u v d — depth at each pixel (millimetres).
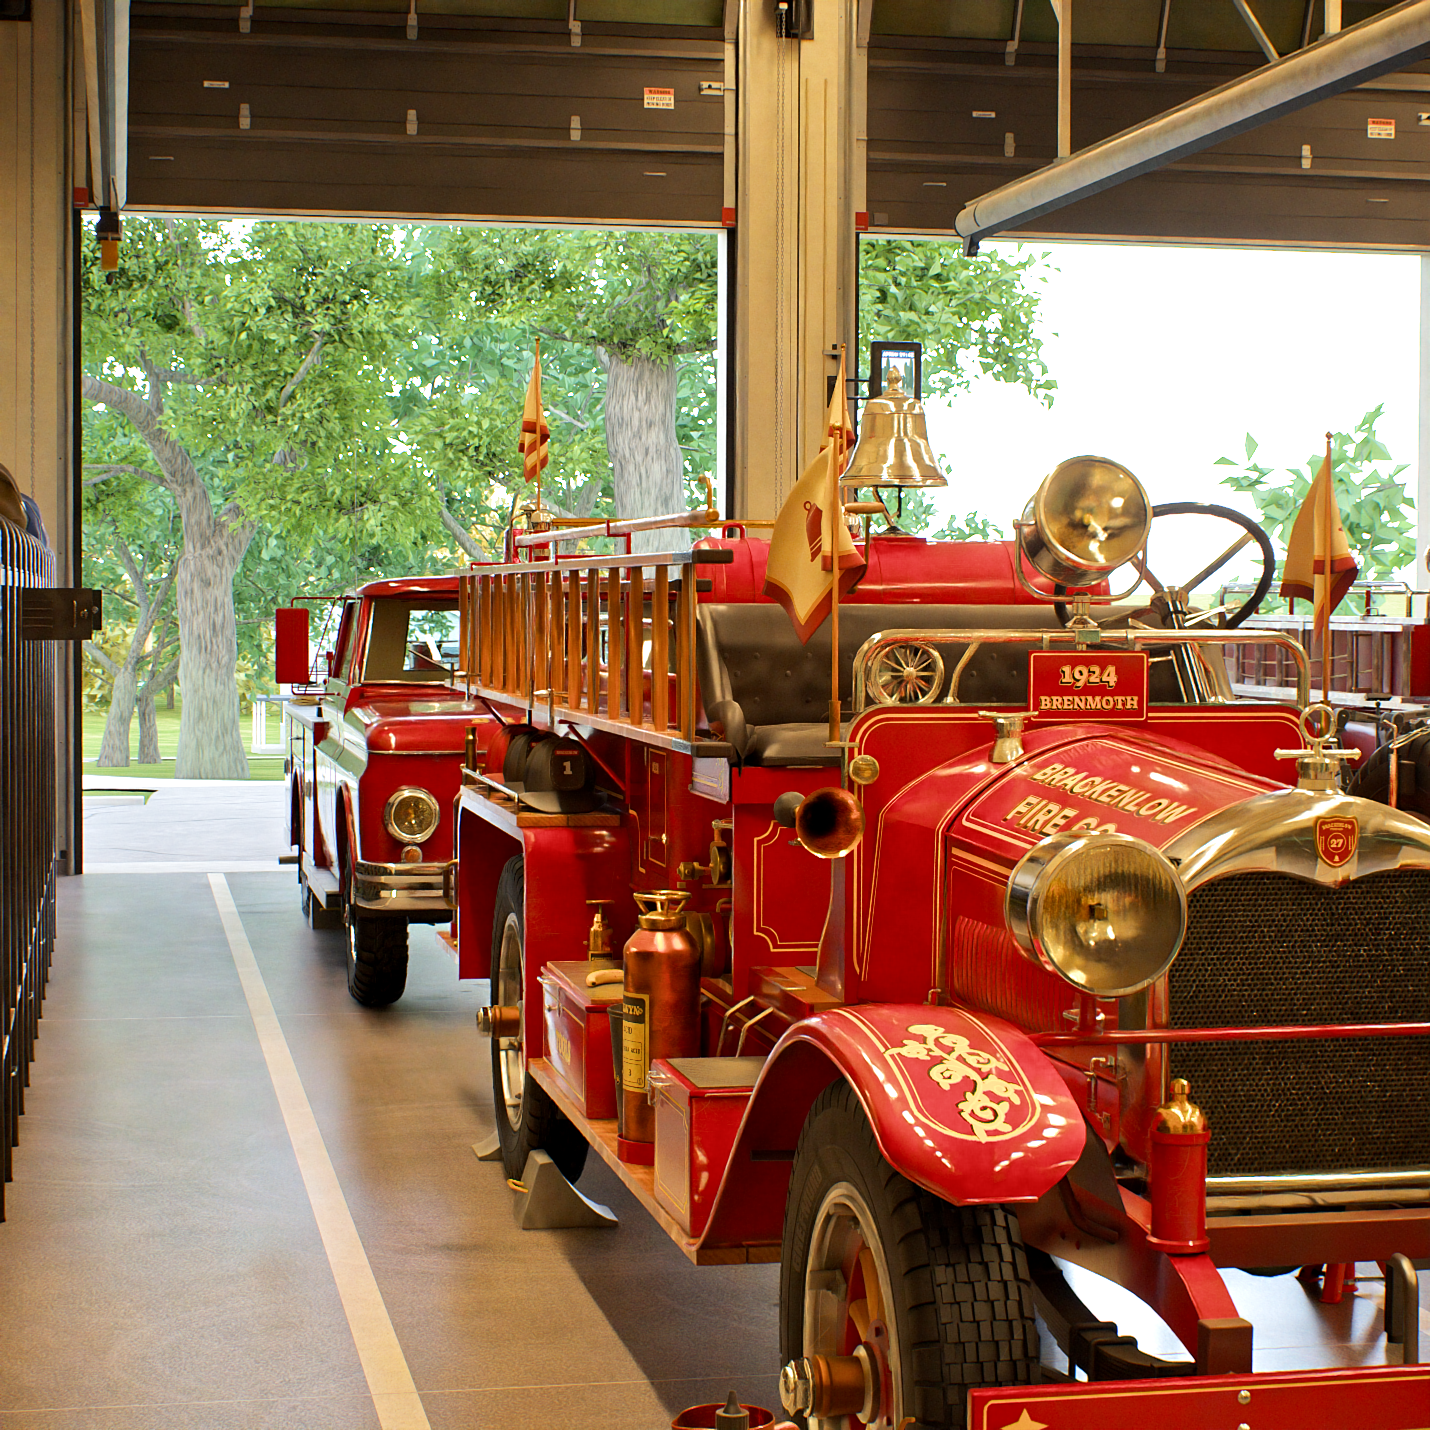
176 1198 8721
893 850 6079
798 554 6211
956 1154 4293
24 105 18541
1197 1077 4955
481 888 9856
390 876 11999
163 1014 12552
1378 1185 4977
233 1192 8816
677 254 36573
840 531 6100
